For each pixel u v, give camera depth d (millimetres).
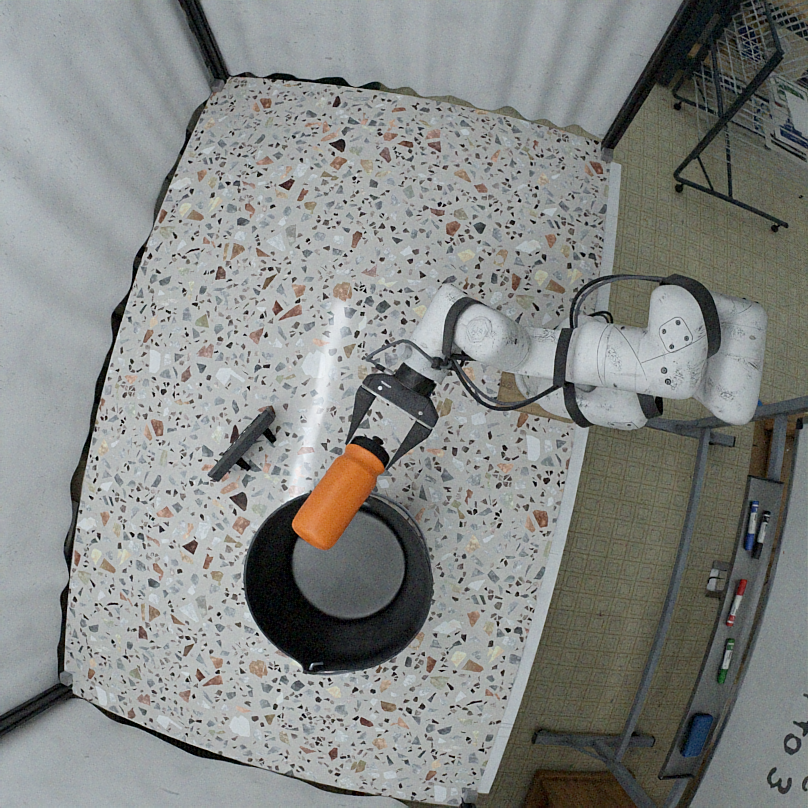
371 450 867
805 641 906
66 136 809
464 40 1081
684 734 1136
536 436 1205
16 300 826
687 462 1998
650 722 1854
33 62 636
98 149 937
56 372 1019
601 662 1893
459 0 951
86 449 1504
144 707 1101
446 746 1108
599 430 2010
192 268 1243
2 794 586
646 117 2201
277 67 1298
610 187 1292
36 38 615
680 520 1969
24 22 565
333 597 1148
